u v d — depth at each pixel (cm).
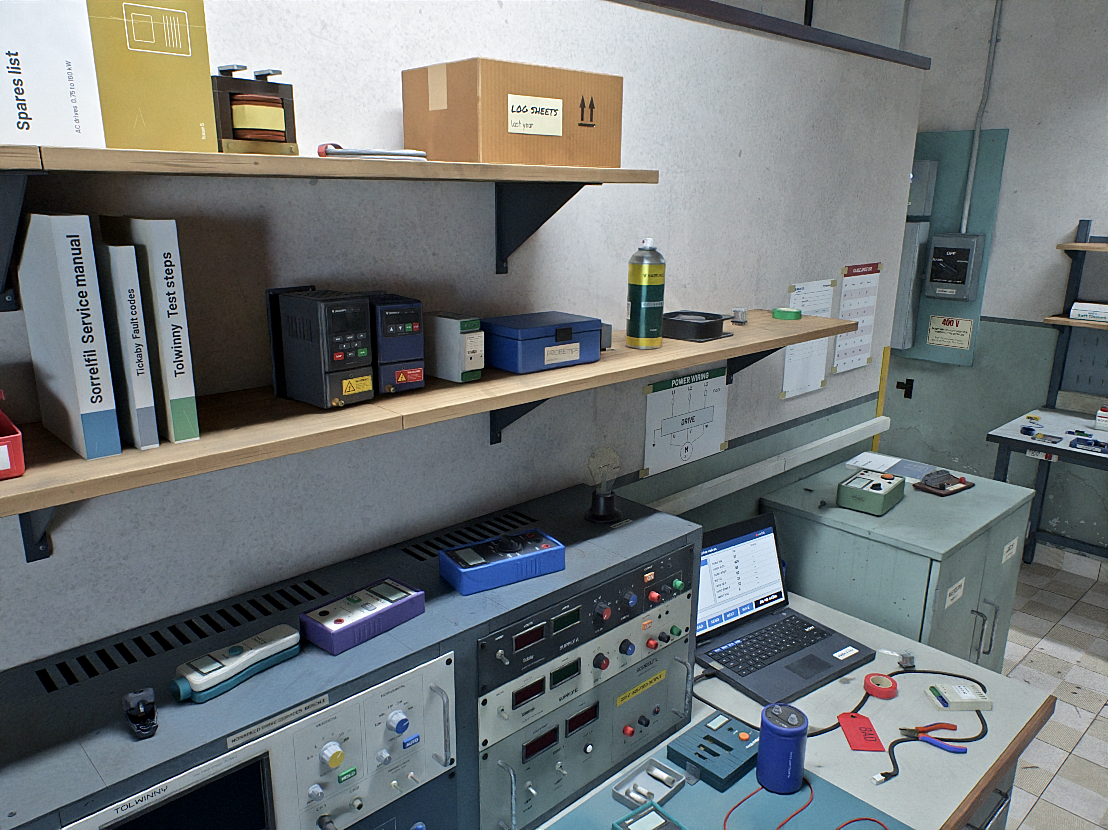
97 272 86.7
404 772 108.3
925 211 413.3
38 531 96.7
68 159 72.4
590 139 118.9
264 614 123.1
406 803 109.7
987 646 224.5
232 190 108.1
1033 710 162.3
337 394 102.8
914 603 191.6
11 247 85.0
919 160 417.9
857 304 232.6
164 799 85.2
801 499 215.5
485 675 115.2
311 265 117.7
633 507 154.5
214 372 111.3
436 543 137.9
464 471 145.4
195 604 116.1
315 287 111.5
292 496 123.1
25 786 81.6
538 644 121.6
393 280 127.5
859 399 246.7
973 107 399.0
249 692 96.9
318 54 112.3
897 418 453.6
